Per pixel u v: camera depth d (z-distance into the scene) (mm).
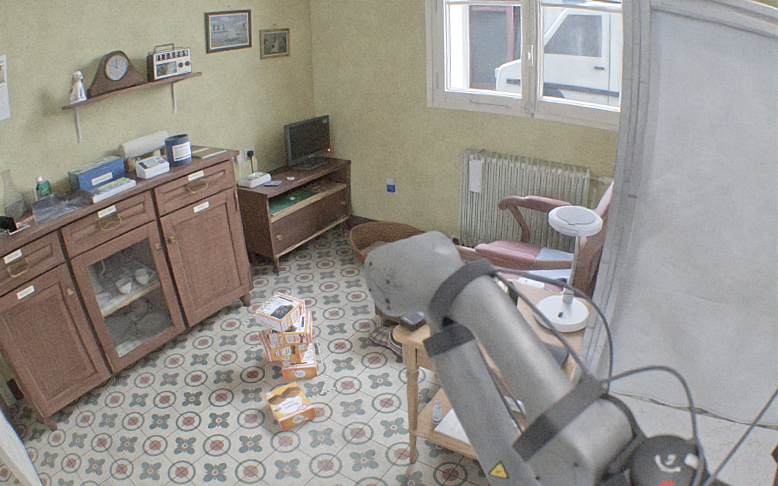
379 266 396
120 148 1820
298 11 2691
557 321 1144
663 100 518
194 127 2266
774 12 328
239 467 1387
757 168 463
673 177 549
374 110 2814
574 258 1178
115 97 1784
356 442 1536
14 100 1283
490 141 2468
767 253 488
